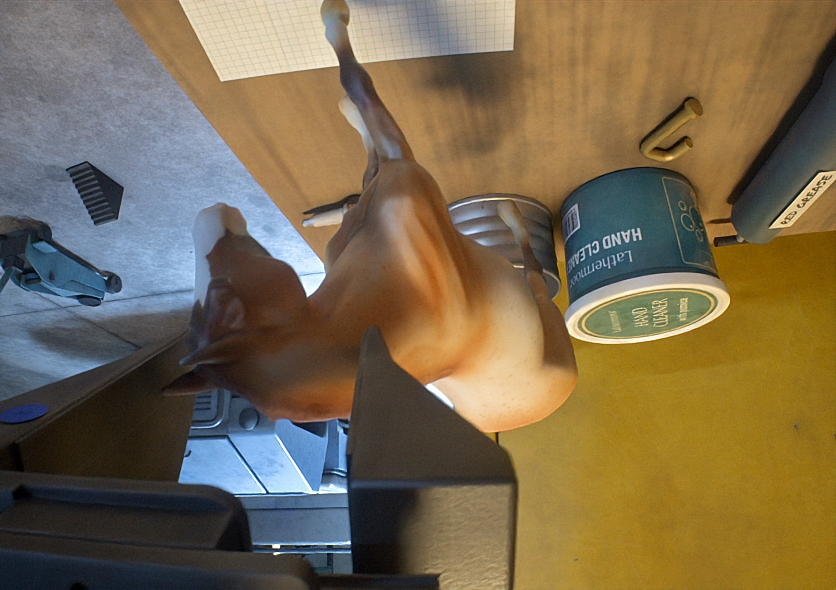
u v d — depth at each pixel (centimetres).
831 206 49.3
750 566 56.4
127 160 185.7
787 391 61.6
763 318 65.0
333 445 390.6
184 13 29.2
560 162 43.2
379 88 35.6
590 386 66.8
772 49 32.1
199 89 34.6
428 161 42.8
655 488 61.4
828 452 58.3
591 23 31.0
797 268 66.0
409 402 9.7
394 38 31.8
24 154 177.4
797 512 57.1
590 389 66.7
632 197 42.9
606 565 59.8
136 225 224.3
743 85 35.2
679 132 39.9
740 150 41.7
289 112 37.2
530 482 64.6
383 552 7.4
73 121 165.5
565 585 59.9
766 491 58.6
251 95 35.5
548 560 61.2
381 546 7.4
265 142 39.9
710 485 60.2
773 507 57.9
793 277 65.8
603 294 41.4
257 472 318.7
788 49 32.0
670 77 34.8
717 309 44.6
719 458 61.0
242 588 5.5
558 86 35.7
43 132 168.5
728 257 68.4
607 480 62.9
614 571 59.4
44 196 200.9
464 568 7.4
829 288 64.3
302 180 44.3
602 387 66.5
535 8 30.0
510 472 7.3
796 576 54.9
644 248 41.2
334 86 35.2
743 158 42.7
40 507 6.6
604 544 60.6
